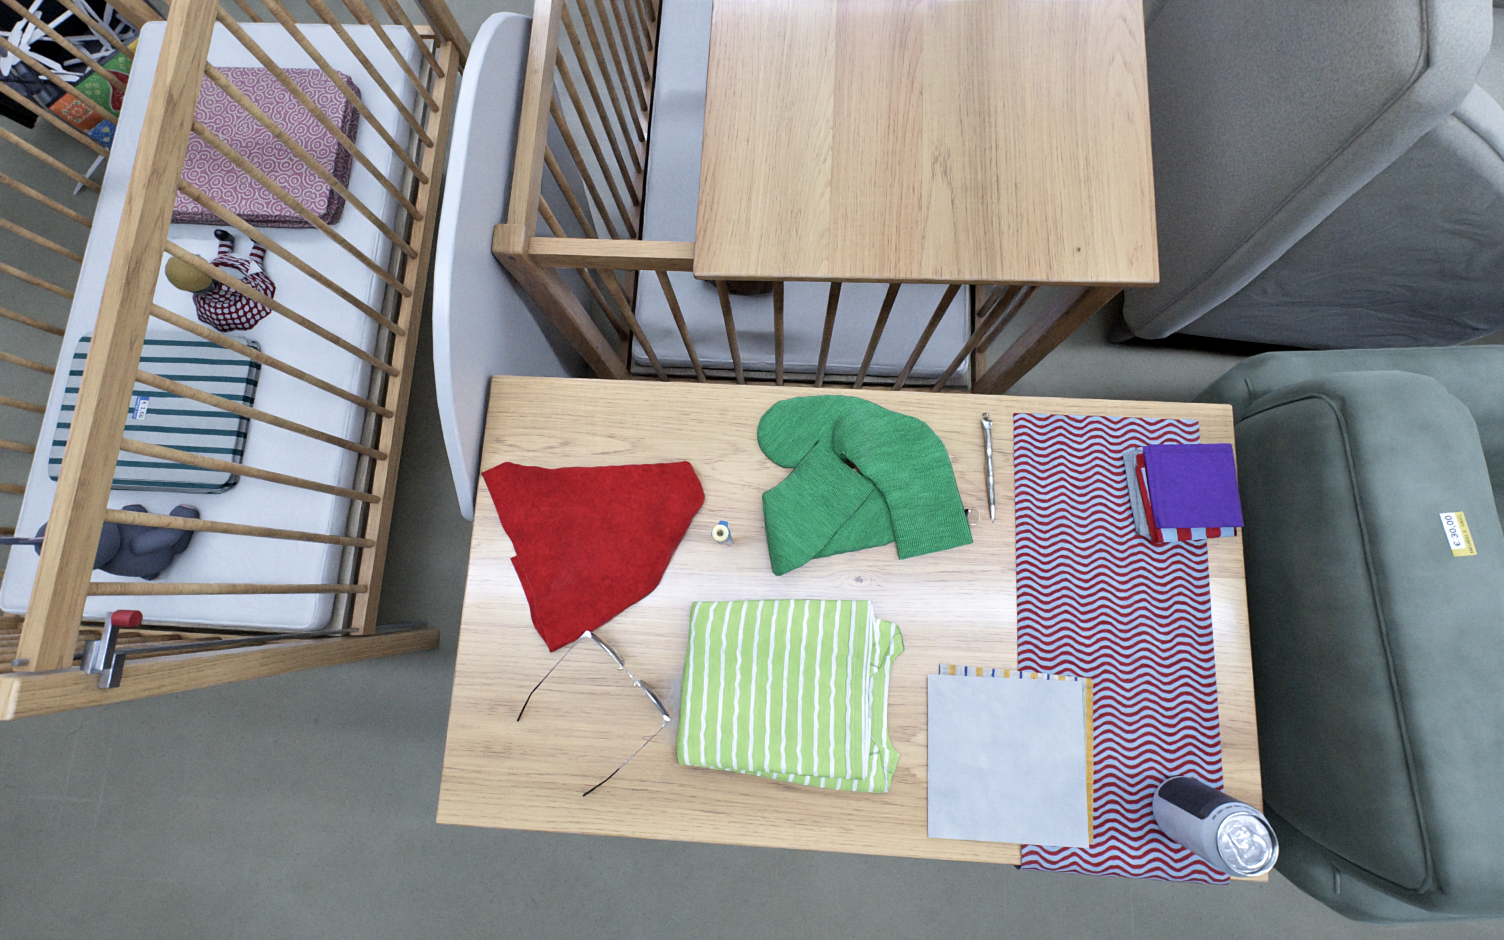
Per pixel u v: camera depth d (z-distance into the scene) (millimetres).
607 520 887
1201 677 843
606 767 849
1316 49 910
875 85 946
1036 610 864
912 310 1515
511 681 872
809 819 830
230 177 1403
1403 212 974
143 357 1354
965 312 1520
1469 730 694
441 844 1539
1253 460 936
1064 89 924
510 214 959
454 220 803
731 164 940
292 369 1125
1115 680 845
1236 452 988
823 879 1498
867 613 852
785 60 964
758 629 849
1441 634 707
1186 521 860
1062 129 914
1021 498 890
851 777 818
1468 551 720
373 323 1414
